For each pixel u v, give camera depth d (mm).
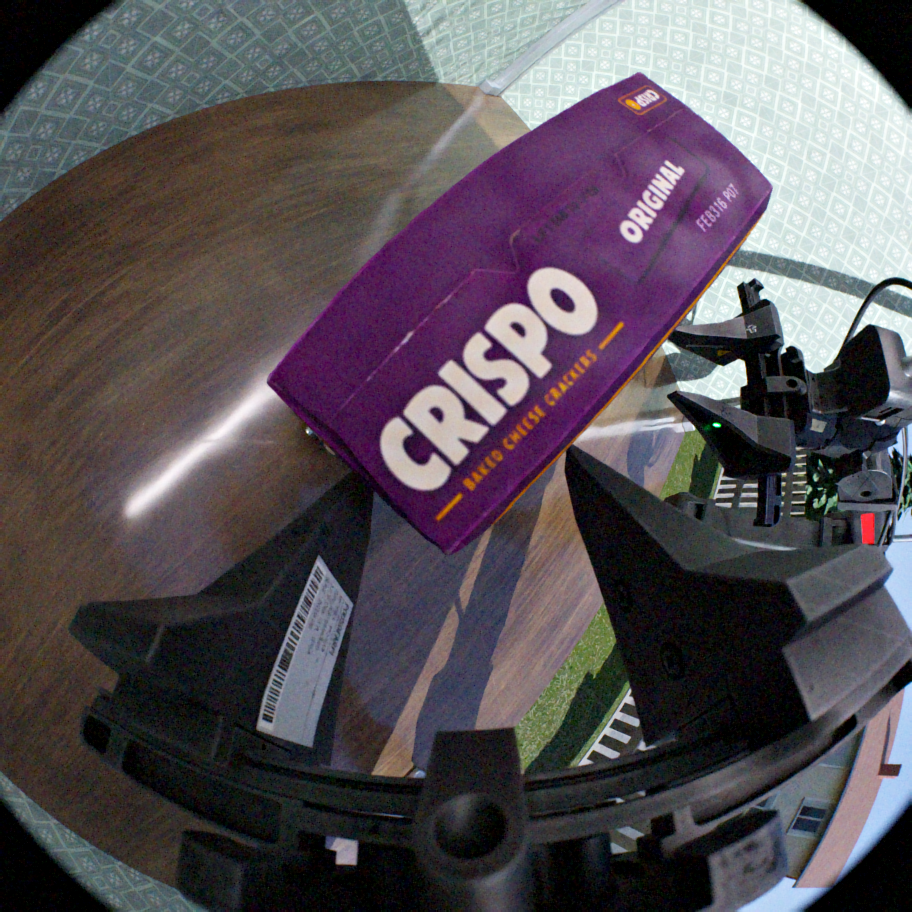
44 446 162
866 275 276
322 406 76
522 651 427
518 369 73
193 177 231
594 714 1716
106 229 183
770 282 449
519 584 429
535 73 435
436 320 73
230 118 241
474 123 458
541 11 259
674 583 52
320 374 76
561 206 69
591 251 69
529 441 74
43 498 159
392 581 340
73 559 173
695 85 282
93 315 189
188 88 169
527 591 435
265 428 284
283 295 295
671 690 51
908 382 76
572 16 273
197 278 247
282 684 53
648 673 60
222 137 241
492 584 406
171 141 205
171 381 238
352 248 335
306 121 297
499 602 410
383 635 329
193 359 249
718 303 560
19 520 140
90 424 192
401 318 74
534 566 444
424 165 393
